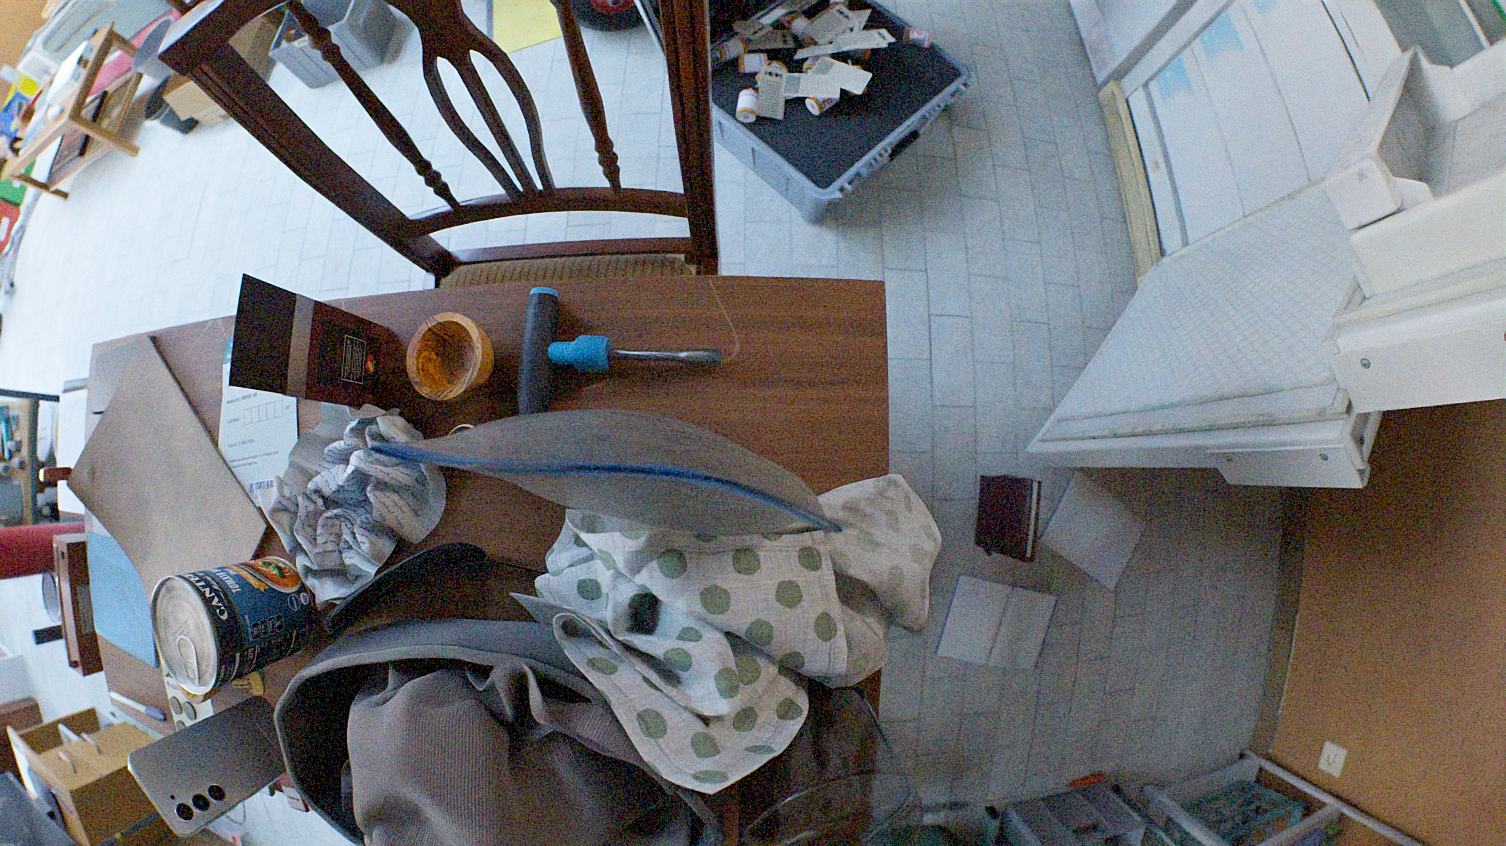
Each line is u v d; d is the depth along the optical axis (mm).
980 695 1089
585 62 380
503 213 600
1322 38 437
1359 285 278
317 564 323
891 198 1134
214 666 245
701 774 226
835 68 931
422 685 240
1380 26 303
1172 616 1094
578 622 305
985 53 1153
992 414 1114
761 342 364
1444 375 184
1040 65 1153
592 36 1154
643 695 257
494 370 364
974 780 1080
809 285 366
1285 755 932
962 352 1120
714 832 241
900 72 990
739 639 302
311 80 1112
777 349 364
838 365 364
